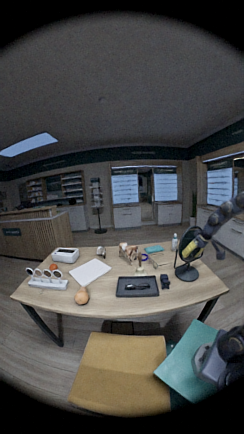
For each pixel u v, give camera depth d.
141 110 1.599
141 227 3.651
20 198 3.675
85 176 3.535
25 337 0.568
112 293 0.509
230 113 1.157
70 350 0.564
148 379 0.212
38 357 0.430
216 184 2.224
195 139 2.635
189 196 3.638
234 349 0.103
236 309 0.662
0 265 1.623
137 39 0.372
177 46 0.380
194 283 0.490
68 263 0.775
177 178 3.418
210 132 2.016
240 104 0.851
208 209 2.224
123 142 3.159
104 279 0.615
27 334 0.606
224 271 1.257
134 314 0.385
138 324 0.838
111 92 1.135
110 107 1.491
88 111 1.531
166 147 3.305
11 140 1.702
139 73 0.800
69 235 2.266
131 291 0.510
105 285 0.567
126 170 3.439
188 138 2.653
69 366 0.425
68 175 3.506
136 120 1.947
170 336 0.660
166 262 0.717
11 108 0.898
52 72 0.624
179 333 0.665
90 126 2.059
